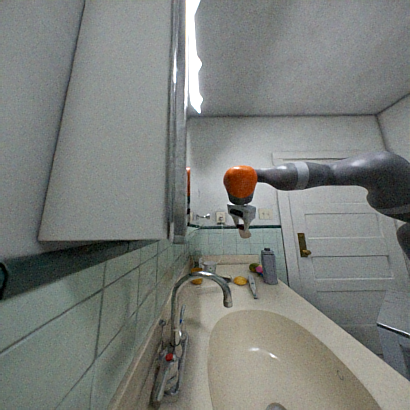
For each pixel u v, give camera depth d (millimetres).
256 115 1406
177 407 255
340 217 1234
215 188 1267
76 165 144
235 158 1325
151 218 134
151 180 141
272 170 538
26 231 124
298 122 1404
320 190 1281
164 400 261
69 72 168
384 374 305
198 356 352
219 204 1240
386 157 400
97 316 188
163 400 261
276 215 1223
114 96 161
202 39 818
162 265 462
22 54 125
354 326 1064
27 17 129
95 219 134
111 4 189
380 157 406
